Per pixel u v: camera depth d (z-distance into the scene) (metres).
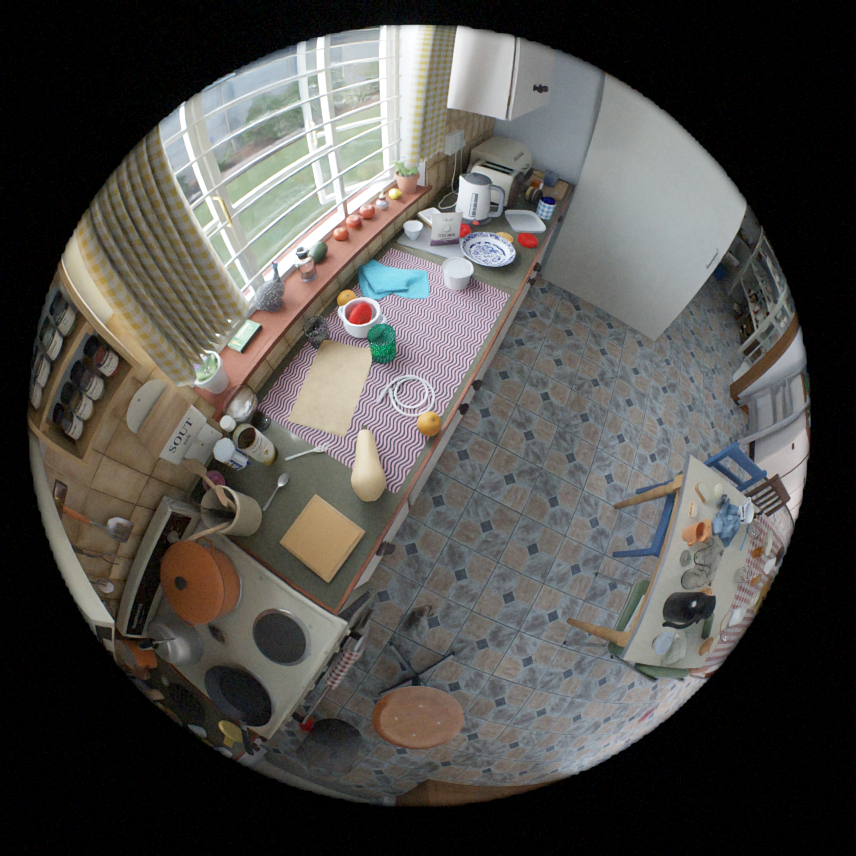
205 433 0.832
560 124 1.300
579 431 1.964
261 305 0.951
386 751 1.181
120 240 0.319
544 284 2.438
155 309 0.473
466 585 1.622
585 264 2.100
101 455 0.512
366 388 1.046
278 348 1.040
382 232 1.242
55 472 0.352
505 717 1.288
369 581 1.624
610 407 2.032
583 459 1.894
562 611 1.548
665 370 2.168
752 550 0.913
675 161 0.987
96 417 0.418
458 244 1.316
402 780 1.047
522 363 2.142
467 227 1.316
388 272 1.211
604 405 2.036
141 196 0.299
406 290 1.197
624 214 1.578
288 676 0.704
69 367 0.359
